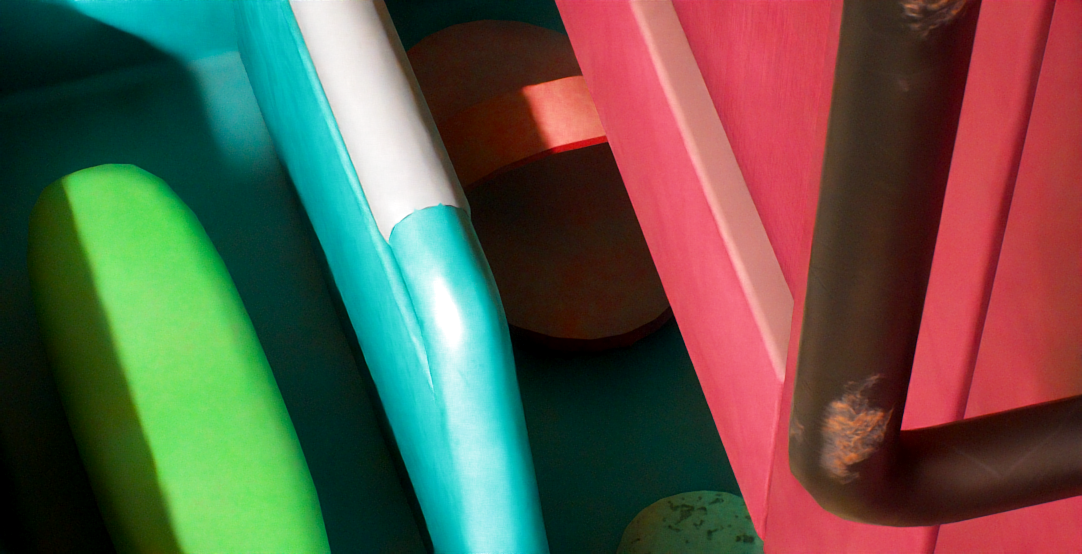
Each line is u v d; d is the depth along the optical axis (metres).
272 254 1.066
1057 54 0.331
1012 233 0.360
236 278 1.060
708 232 0.524
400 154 0.825
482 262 0.810
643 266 1.035
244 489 0.934
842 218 0.275
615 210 1.049
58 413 1.028
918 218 0.274
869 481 0.312
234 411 0.950
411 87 0.843
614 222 1.046
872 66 0.256
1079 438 0.323
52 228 0.992
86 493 1.009
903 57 0.254
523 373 1.037
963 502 0.322
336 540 0.999
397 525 1.003
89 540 0.999
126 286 0.978
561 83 1.045
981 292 0.382
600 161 1.061
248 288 1.057
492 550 0.836
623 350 1.043
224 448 0.943
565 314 1.024
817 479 0.312
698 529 0.956
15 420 1.026
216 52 1.114
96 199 0.998
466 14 1.129
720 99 0.524
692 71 0.535
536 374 1.037
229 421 0.948
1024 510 0.382
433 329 0.805
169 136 1.096
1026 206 0.353
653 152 0.553
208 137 1.095
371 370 1.002
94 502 1.007
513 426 0.820
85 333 0.968
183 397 0.954
